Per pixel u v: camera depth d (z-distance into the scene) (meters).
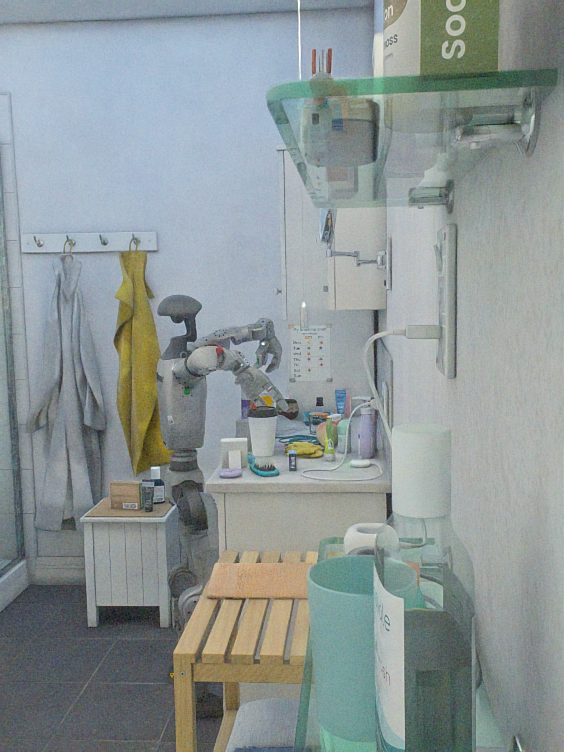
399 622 0.390
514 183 0.471
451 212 0.759
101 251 3.401
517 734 0.476
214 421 3.453
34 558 3.588
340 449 2.281
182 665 1.162
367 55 3.224
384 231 2.192
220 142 3.314
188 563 2.645
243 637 1.207
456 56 0.358
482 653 0.611
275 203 3.323
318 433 2.369
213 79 3.287
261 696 2.037
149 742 2.332
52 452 3.388
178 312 2.399
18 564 3.509
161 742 2.331
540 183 0.407
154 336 3.307
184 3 3.119
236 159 3.316
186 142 3.326
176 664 1.163
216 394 3.439
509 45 0.485
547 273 0.393
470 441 0.656
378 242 2.197
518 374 0.463
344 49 3.229
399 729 0.396
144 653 2.895
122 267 3.285
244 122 3.296
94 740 2.353
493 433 0.548
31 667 2.813
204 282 3.387
